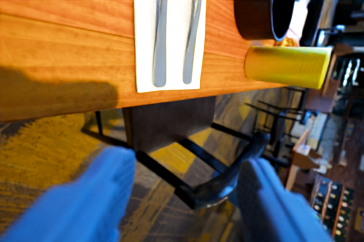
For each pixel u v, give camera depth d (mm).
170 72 216
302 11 636
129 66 178
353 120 7254
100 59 155
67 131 745
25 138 645
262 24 289
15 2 110
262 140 710
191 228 1853
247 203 77
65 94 141
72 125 755
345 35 7501
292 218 53
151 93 207
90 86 154
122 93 179
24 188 678
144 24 176
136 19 169
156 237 1413
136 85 187
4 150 610
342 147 6588
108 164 60
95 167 58
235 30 319
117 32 161
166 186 1357
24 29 115
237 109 2042
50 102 135
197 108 710
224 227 2710
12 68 115
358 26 7479
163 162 1264
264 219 60
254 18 287
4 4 107
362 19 6952
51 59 130
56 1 124
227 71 331
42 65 126
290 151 6801
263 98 2690
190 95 263
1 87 114
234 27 313
